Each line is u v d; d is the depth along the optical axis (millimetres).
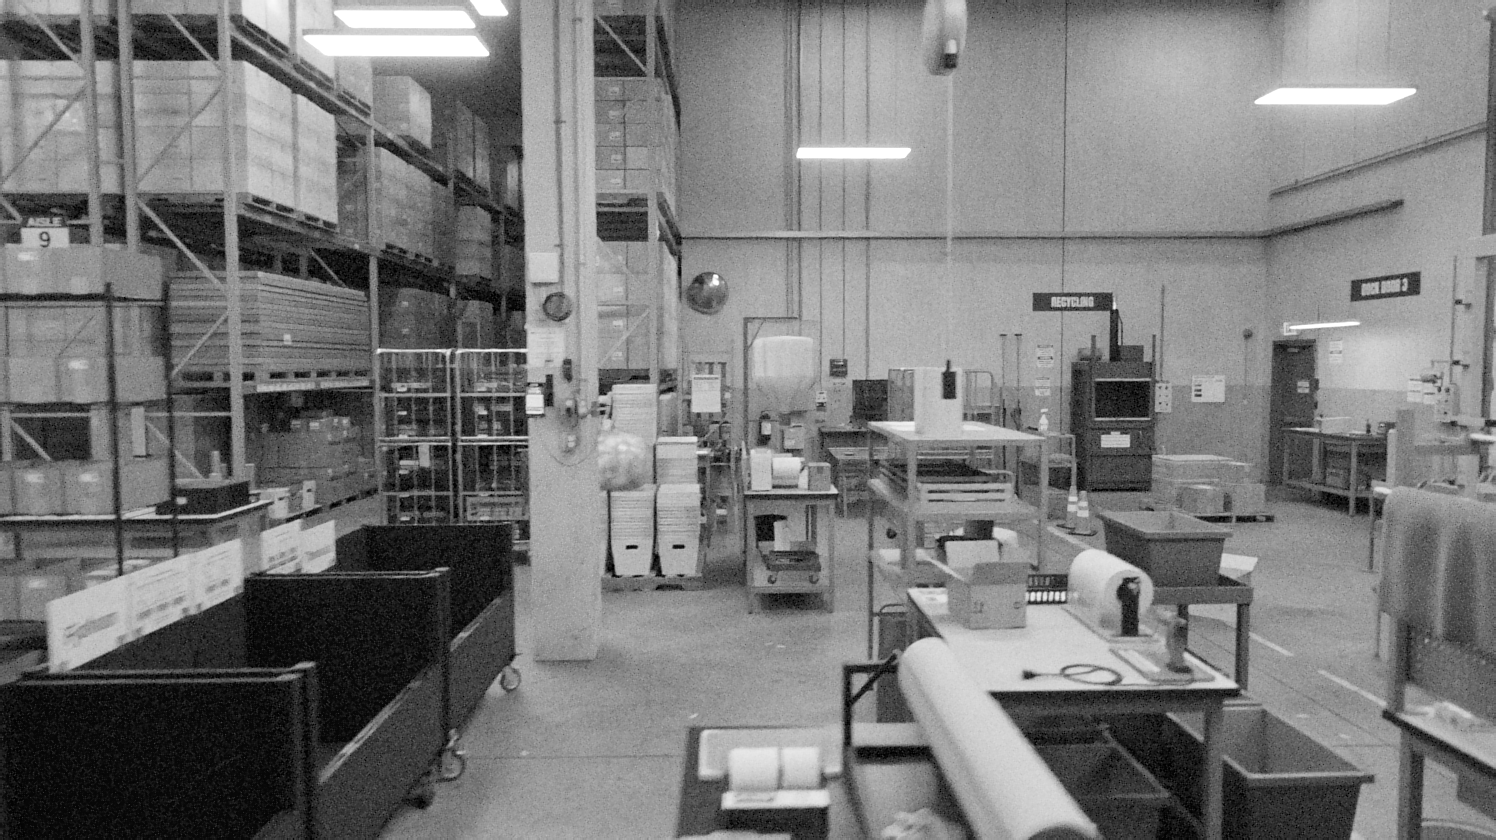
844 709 2287
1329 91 7961
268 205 10098
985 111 13382
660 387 10018
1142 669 2787
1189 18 13378
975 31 13314
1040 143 13427
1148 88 13420
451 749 3891
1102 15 13345
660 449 7912
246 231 11607
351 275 17168
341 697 3884
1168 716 3184
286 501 10507
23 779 2595
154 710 2593
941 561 4695
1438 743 2271
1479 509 2063
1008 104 13384
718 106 13285
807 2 13234
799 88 13236
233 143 9427
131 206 9367
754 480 6771
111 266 4237
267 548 4025
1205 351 13656
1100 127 13435
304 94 11913
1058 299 13558
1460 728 2298
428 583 3842
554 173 5522
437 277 18256
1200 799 3041
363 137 14416
